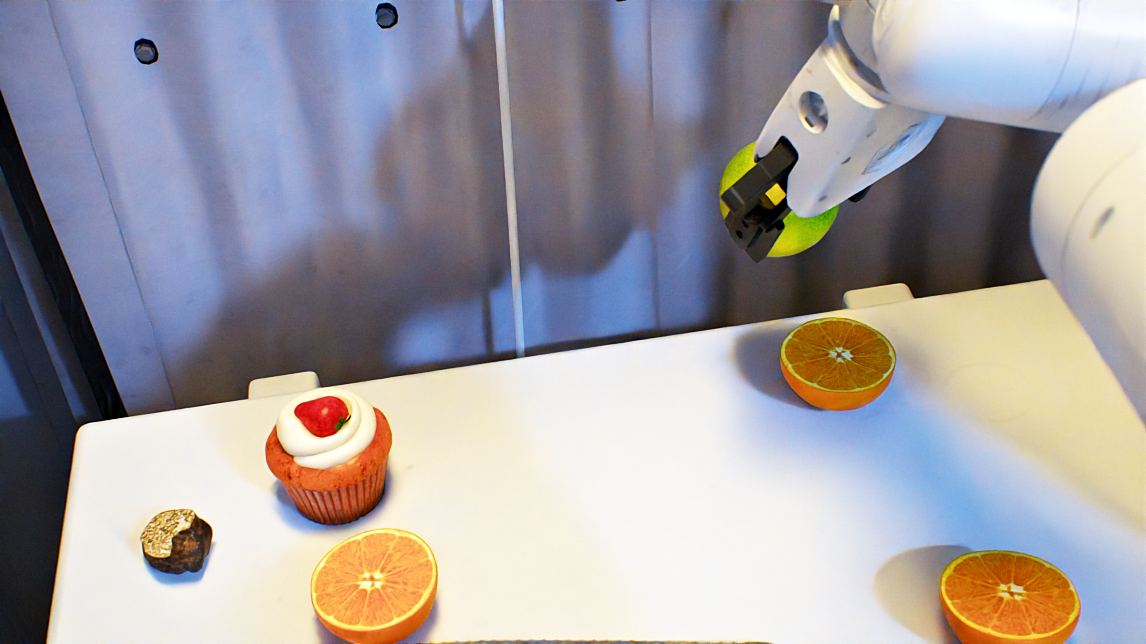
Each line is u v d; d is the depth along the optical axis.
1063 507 0.870
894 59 0.572
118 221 0.992
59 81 0.916
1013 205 1.115
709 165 1.043
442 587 0.852
